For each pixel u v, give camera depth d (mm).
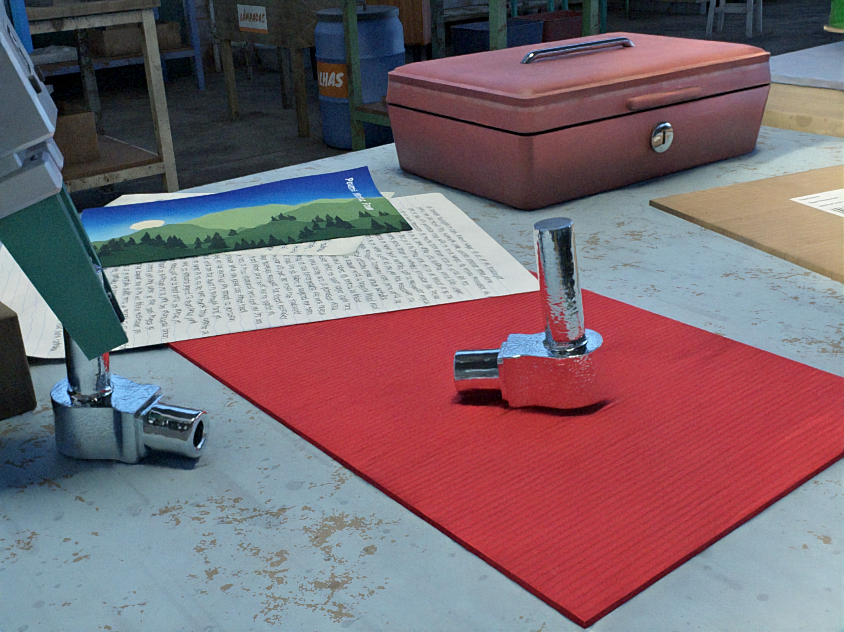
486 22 5871
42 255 337
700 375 419
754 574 300
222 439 393
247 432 397
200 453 381
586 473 352
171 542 330
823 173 694
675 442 369
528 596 296
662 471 351
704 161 740
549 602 291
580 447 369
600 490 342
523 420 390
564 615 287
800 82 1016
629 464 356
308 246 599
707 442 368
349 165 798
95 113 3672
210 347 470
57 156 362
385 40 4084
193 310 512
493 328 475
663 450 364
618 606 289
